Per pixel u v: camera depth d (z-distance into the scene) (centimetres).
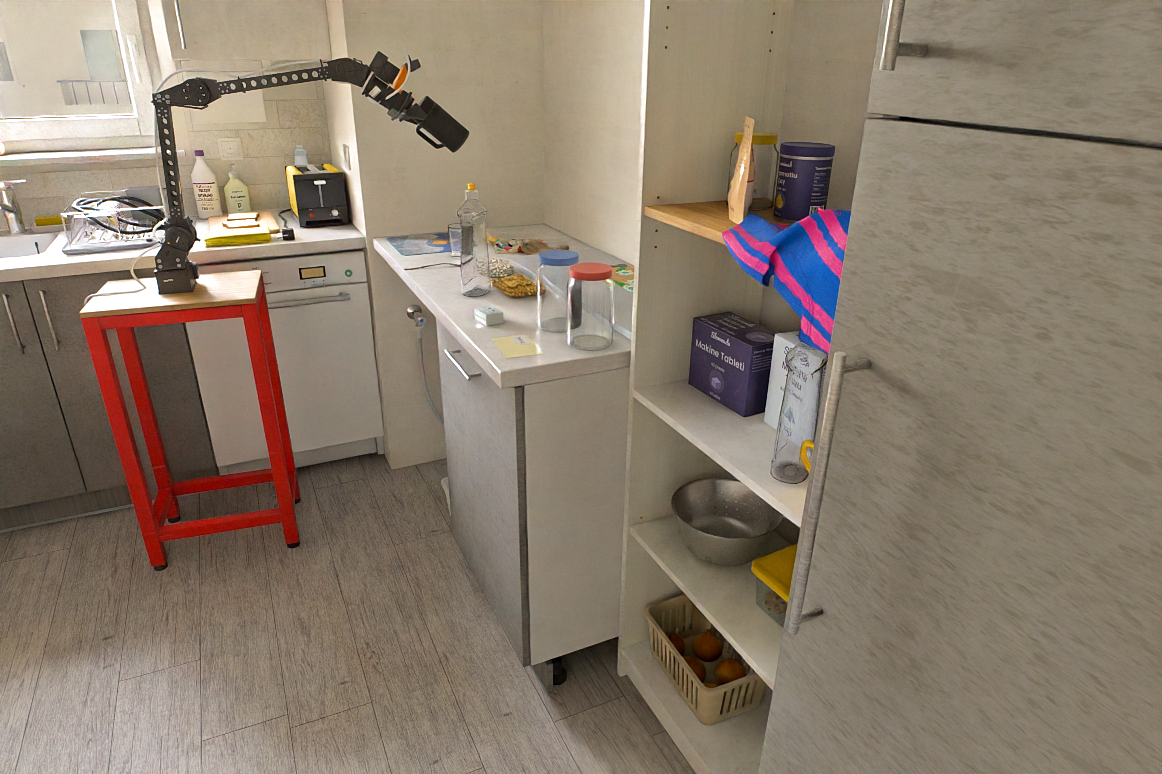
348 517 252.8
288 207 290.0
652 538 165.5
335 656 193.7
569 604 173.9
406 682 186.1
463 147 248.2
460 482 201.8
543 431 151.7
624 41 199.3
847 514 65.3
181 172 269.1
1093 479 44.7
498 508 170.8
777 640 136.6
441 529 247.3
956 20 47.7
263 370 210.6
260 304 228.9
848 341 61.7
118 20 251.9
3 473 228.0
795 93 141.0
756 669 131.3
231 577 222.3
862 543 64.2
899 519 59.8
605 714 178.0
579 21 220.6
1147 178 39.2
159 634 199.4
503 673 189.5
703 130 139.0
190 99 187.8
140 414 229.9
